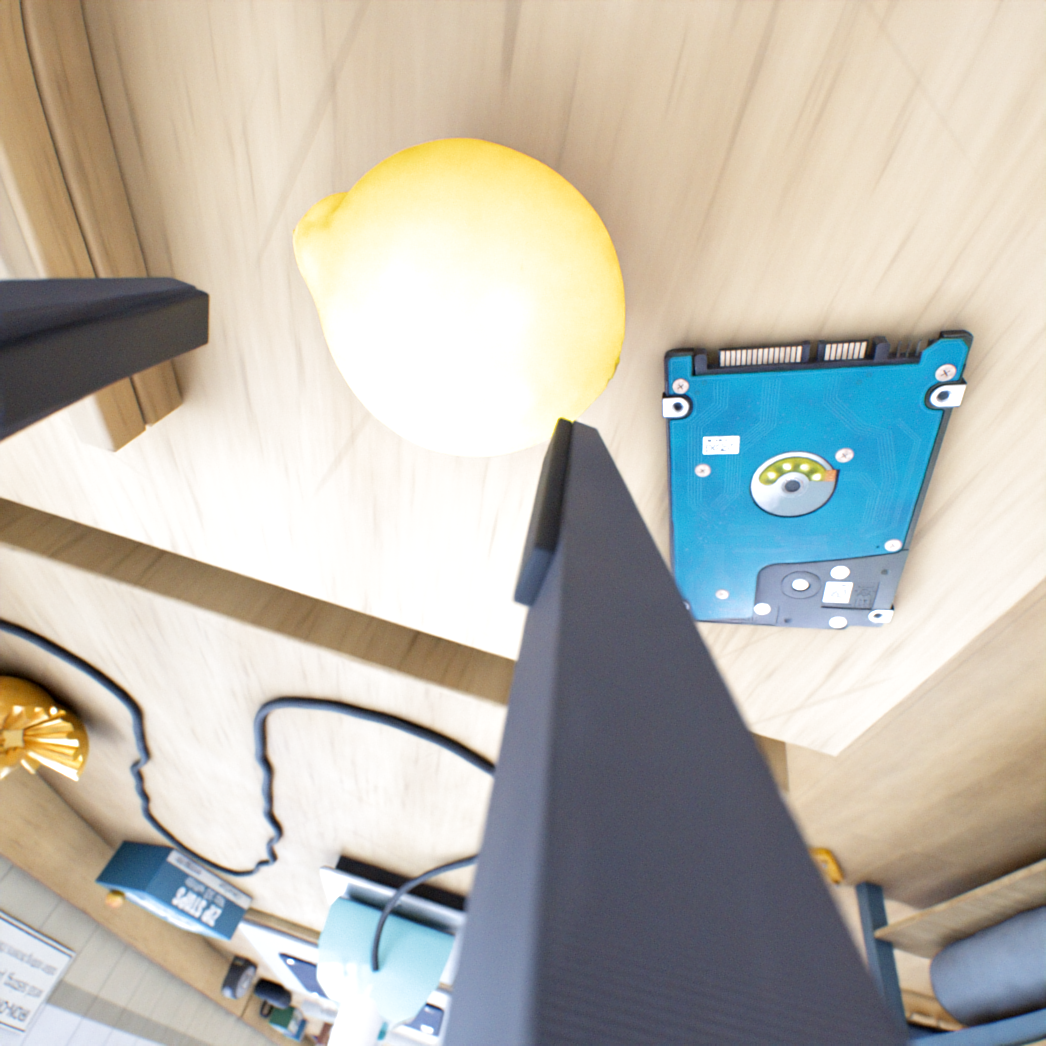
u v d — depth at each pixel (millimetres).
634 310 145
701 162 122
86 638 349
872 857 2030
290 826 496
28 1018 686
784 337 141
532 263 95
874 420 142
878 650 200
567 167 128
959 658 1336
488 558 217
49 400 54
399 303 95
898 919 2310
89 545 310
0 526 309
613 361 119
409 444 191
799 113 113
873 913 2078
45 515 320
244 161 144
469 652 303
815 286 132
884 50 104
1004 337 129
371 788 393
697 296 140
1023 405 138
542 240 96
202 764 447
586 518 52
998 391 137
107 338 58
